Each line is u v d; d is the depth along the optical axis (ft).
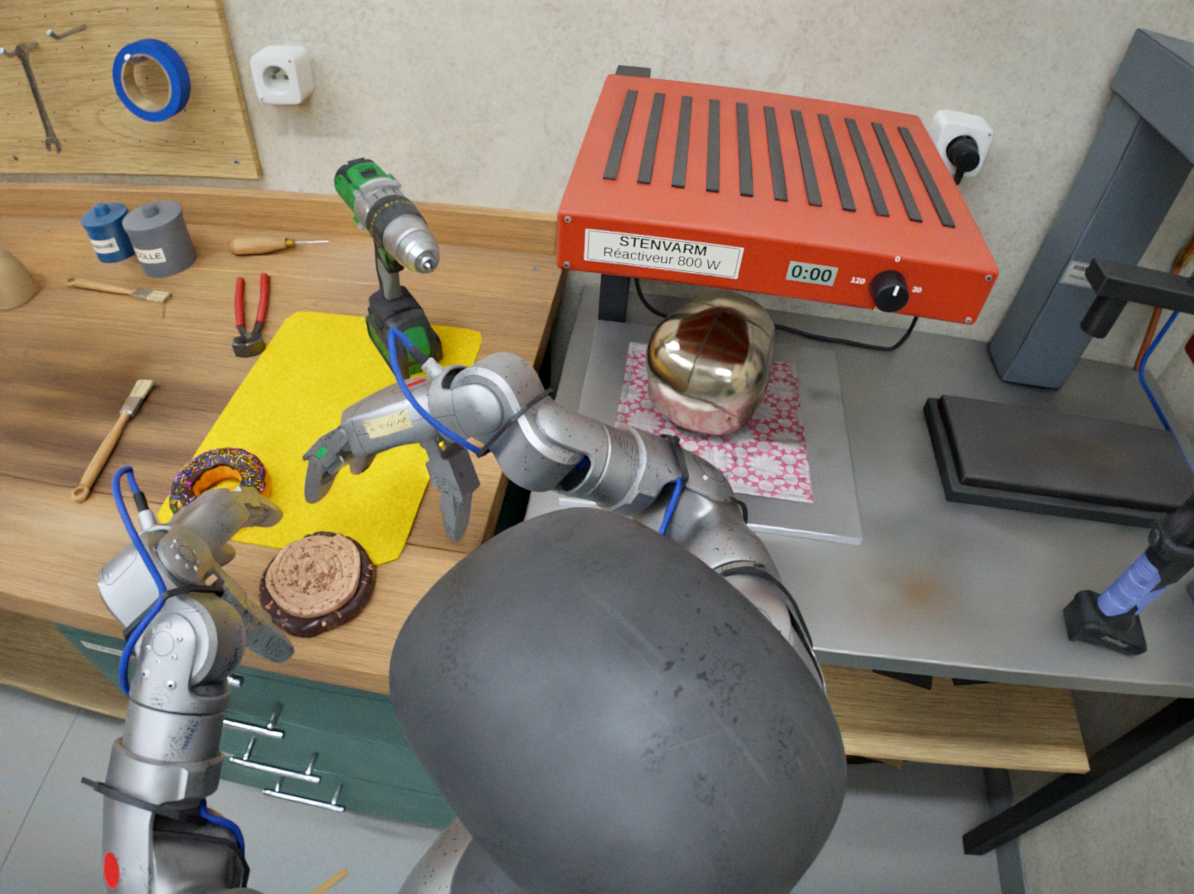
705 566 0.719
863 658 2.351
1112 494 2.706
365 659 2.030
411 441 1.707
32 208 3.595
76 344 2.905
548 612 0.629
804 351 3.339
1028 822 3.768
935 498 2.817
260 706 2.899
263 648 1.677
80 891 3.863
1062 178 2.879
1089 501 2.737
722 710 0.572
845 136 2.334
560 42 2.798
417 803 3.671
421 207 3.378
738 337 2.601
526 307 3.193
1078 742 3.392
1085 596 2.367
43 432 2.548
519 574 0.678
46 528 2.252
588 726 0.561
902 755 3.346
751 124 2.342
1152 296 2.216
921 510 2.771
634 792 0.539
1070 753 3.353
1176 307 2.227
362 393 2.755
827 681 3.605
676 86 2.547
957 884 4.226
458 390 1.602
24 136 3.274
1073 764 3.313
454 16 2.762
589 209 1.878
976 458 2.799
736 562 1.531
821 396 3.132
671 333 2.652
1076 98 2.619
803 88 2.802
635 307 3.562
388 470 2.500
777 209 1.939
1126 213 2.615
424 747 0.657
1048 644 2.379
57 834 4.074
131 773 1.219
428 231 2.285
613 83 2.532
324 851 4.215
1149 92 2.234
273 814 4.338
